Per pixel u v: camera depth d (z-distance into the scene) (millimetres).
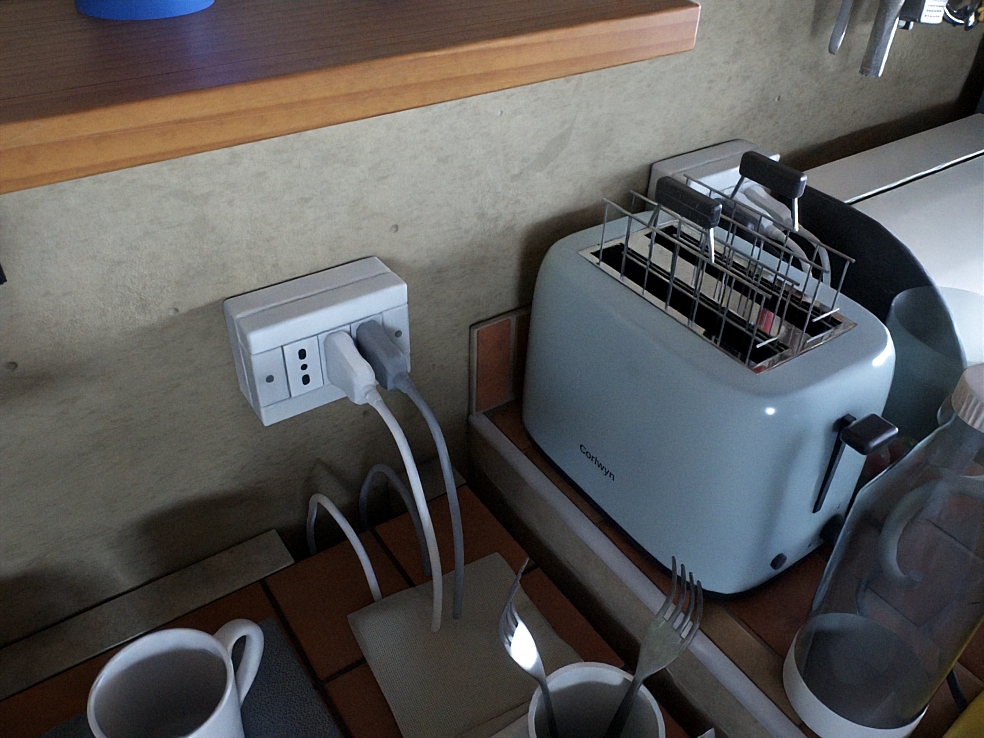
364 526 761
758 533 558
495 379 755
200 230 528
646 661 465
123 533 620
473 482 819
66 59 266
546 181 680
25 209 462
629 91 681
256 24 303
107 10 302
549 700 471
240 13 315
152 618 630
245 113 258
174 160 495
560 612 644
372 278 587
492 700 574
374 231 606
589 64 327
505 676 588
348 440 705
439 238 646
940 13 751
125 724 511
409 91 287
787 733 531
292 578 663
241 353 563
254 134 263
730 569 578
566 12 328
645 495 601
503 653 598
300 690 577
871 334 557
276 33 295
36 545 581
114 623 626
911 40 876
